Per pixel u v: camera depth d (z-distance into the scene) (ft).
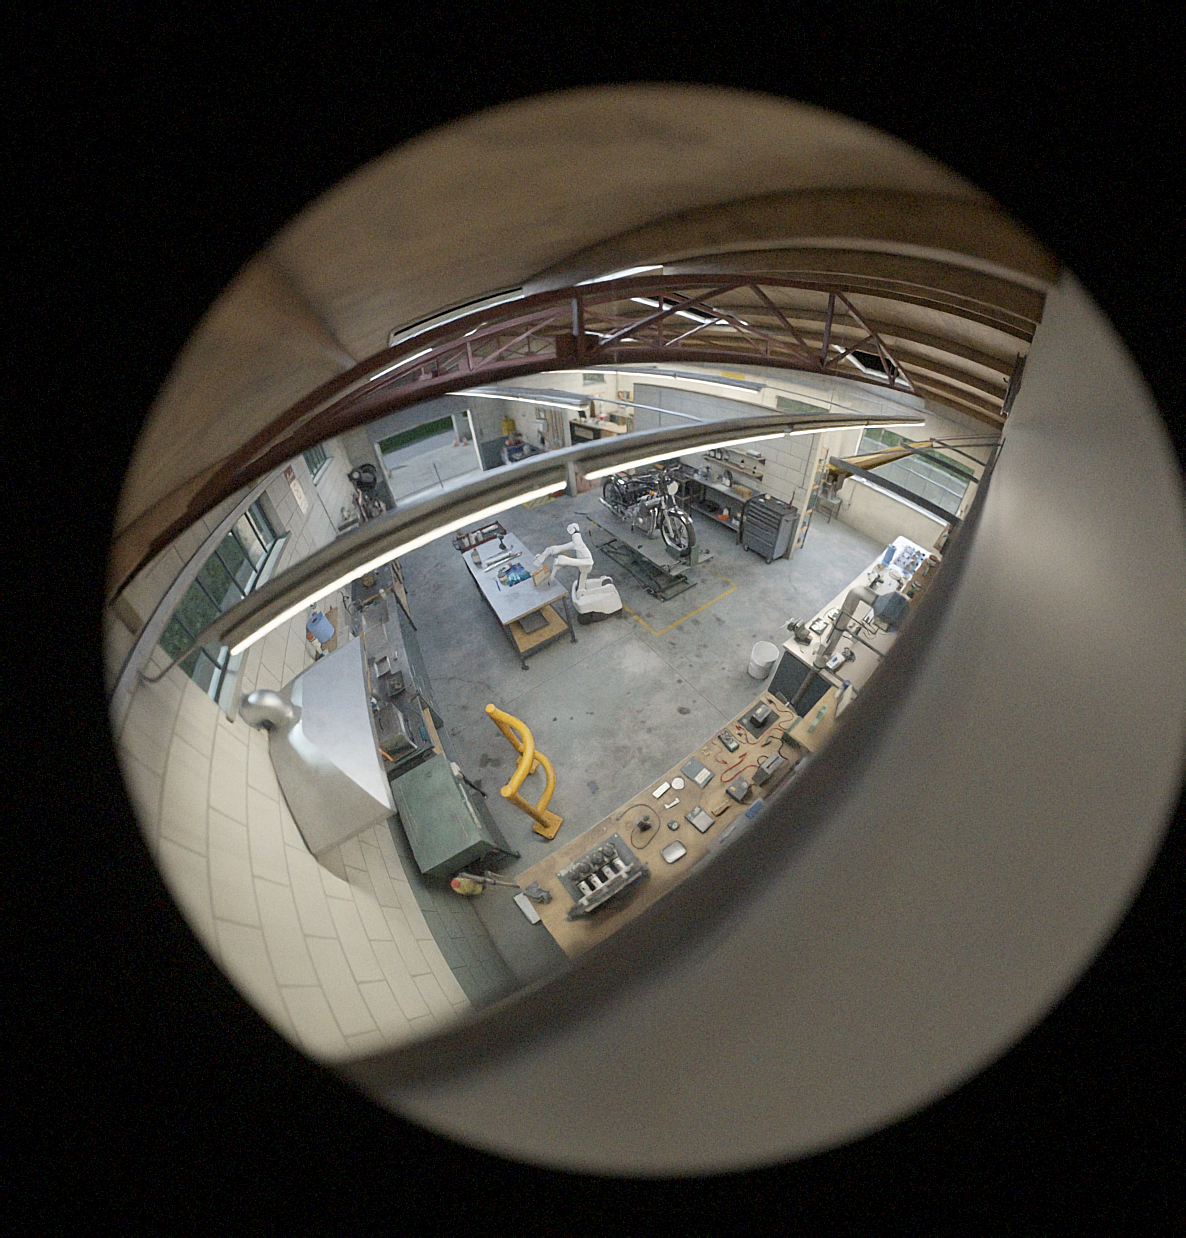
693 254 4.034
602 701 12.410
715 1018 0.233
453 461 33.982
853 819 0.537
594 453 4.227
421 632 14.715
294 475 8.032
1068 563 0.235
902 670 1.116
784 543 17.768
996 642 0.410
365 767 4.110
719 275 3.912
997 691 0.306
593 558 18.675
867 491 19.987
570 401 8.190
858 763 0.879
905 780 0.442
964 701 0.414
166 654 1.612
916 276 2.257
